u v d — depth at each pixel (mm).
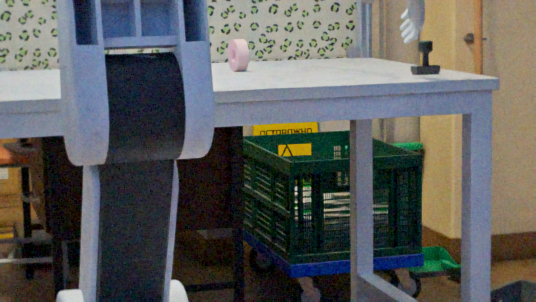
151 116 1651
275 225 3526
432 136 4088
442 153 4016
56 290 2984
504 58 3945
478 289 2366
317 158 3969
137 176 1736
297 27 2917
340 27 2948
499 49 3936
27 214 3880
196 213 3086
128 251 1803
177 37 1685
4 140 4616
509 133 3987
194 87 1669
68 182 2984
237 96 2165
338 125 4115
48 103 2072
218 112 2170
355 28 2959
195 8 1727
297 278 3450
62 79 1726
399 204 3441
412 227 3452
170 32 1722
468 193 2345
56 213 2958
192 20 1748
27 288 3792
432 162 4100
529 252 4060
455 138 3935
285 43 2914
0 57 2729
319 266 3384
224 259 4060
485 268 2365
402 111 2270
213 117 1681
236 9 2868
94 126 1629
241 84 2277
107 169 1715
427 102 2282
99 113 1627
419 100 2277
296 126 4040
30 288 3791
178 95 1661
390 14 4113
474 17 3829
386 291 2819
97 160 1674
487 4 3903
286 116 2207
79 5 1749
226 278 3871
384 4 4044
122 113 1638
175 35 1687
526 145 4010
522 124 3996
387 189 3674
